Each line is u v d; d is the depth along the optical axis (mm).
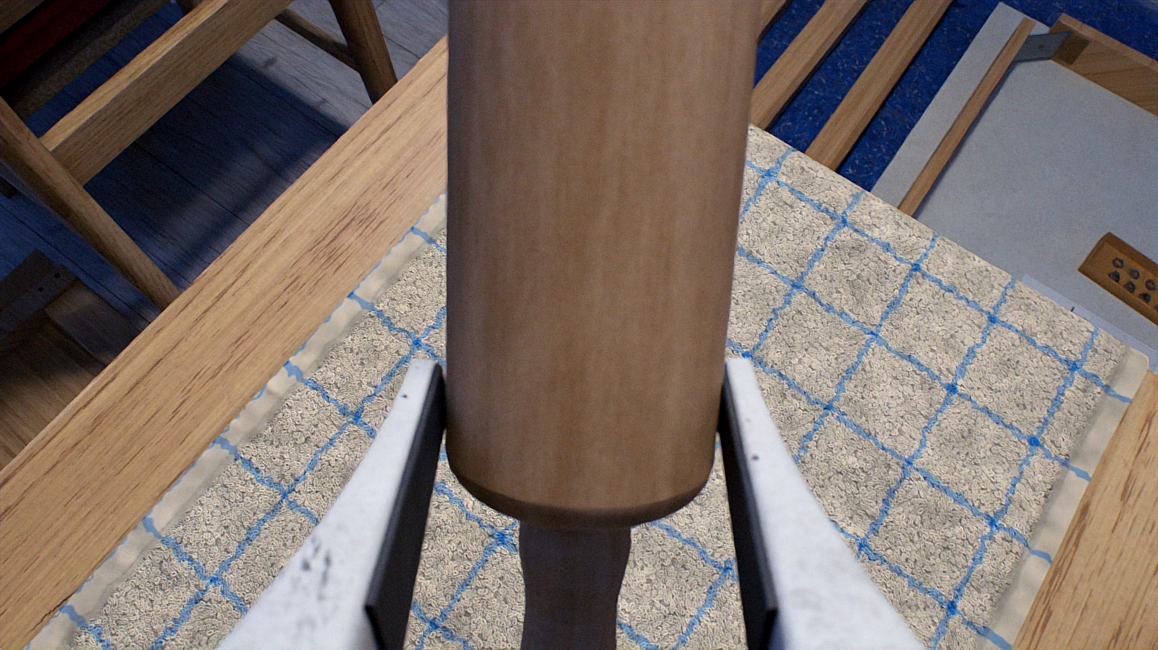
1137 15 1416
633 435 109
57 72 756
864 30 1384
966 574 310
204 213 1219
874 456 326
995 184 1247
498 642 296
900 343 346
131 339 1064
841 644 83
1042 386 339
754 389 119
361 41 1019
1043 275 1189
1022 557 313
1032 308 351
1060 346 344
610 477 110
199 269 1184
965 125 1201
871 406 334
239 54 1334
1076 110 1305
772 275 356
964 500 321
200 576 302
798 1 1405
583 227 100
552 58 96
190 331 343
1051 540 315
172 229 1208
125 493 317
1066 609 310
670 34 95
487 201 105
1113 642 305
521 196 102
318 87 1313
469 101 104
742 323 347
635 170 99
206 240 1202
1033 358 343
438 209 364
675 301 106
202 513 311
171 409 330
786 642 85
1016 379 340
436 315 345
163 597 299
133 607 297
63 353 1076
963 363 343
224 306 348
